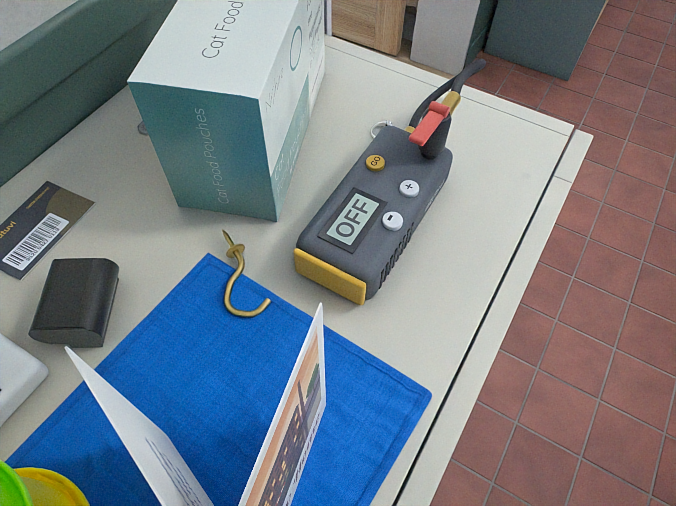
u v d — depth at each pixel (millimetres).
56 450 325
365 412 339
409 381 351
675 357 1292
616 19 2084
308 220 427
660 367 1277
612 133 1726
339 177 453
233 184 393
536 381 1256
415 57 1913
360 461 323
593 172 1630
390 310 382
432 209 434
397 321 377
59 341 354
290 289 391
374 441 329
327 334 370
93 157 464
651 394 1240
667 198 1574
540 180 452
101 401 194
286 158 416
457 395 349
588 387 1249
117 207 433
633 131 1732
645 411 1217
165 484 201
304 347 206
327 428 333
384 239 368
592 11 1653
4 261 402
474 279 397
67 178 450
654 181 1611
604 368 1275
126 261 404
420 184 397
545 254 1459
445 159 414
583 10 1665
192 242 414
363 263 357
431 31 1798
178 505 196
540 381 1256
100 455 323
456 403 346
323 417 337
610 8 2126
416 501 313
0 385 327
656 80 1877
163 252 409
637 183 1606
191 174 393
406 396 345
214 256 405
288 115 397
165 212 431
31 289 390
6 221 423
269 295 387
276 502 250
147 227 422
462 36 1750
